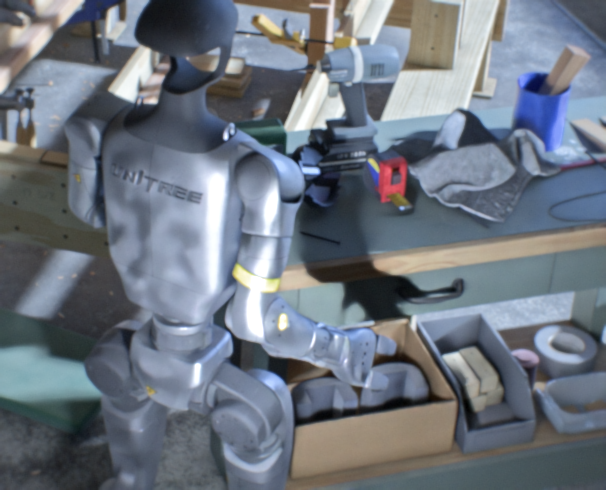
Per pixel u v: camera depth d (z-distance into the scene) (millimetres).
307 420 2775
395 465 2783
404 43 4824
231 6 1897
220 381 2150
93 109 2012
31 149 3316
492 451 2831
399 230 2468
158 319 2124
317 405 2827
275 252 1907
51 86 4442
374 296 2484
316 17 3525
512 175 2633
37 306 3490
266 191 1891
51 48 4660
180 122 1920
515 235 2473
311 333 2017
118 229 2034
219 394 2161
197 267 1995
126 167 1965
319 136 2601
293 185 1922
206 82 1933
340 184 2587
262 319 1915
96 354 2229
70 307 3493
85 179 2103
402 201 2528
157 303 2074
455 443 2845
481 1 4049
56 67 4550
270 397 2158
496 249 2458
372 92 4516
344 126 2608
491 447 2833
